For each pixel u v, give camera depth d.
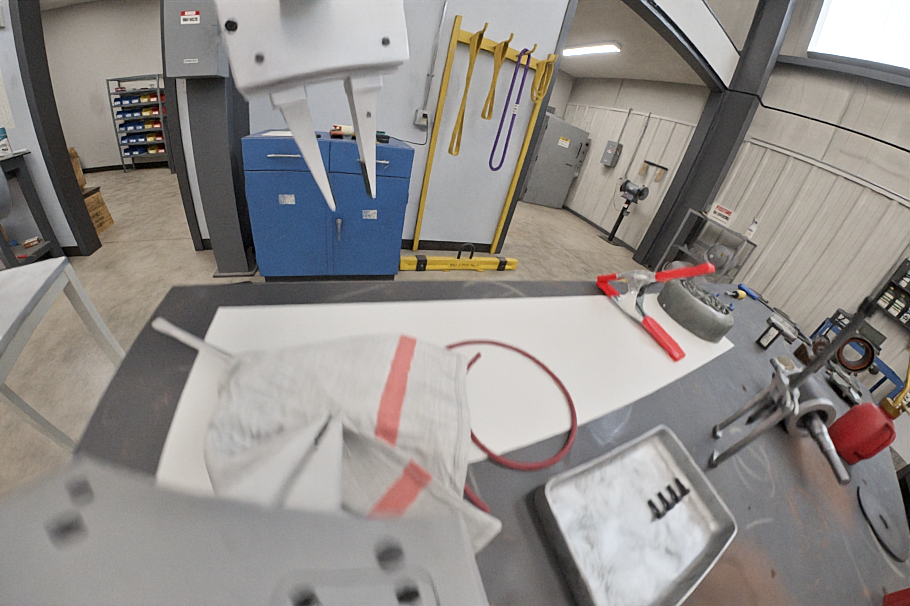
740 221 2.524
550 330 0.343
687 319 0.430
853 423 0.202
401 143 1.530
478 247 2.599
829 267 1.589
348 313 0.291
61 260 0.300
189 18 0.633
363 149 0.199
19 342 0.183
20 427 0.434
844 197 1.361
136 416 0.137
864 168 1.149
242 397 0.147
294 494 0.077
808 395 0.224
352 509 0.137
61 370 0.686
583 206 5.177
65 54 1.604
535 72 1.700
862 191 1.179
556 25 1.485
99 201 1.526
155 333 0.199
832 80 1.190
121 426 0.126
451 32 1.398
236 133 1.368
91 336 0.883
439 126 1.768
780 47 1.473
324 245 1.546
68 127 2.230
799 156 1.711
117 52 2.062
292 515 0.050
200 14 0.643
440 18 1.323
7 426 0.400
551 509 0.145
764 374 0.369
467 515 0.126
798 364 0.448
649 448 0.212
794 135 1.761
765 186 2.160
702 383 0.313
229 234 1.425
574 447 0.210
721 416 0.262
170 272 1.443
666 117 3.233
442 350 0.244
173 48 0.677
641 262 3.683
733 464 0.202
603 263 3.274
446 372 0.225
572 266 2.906
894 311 0.963
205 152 1.105
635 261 3.773
